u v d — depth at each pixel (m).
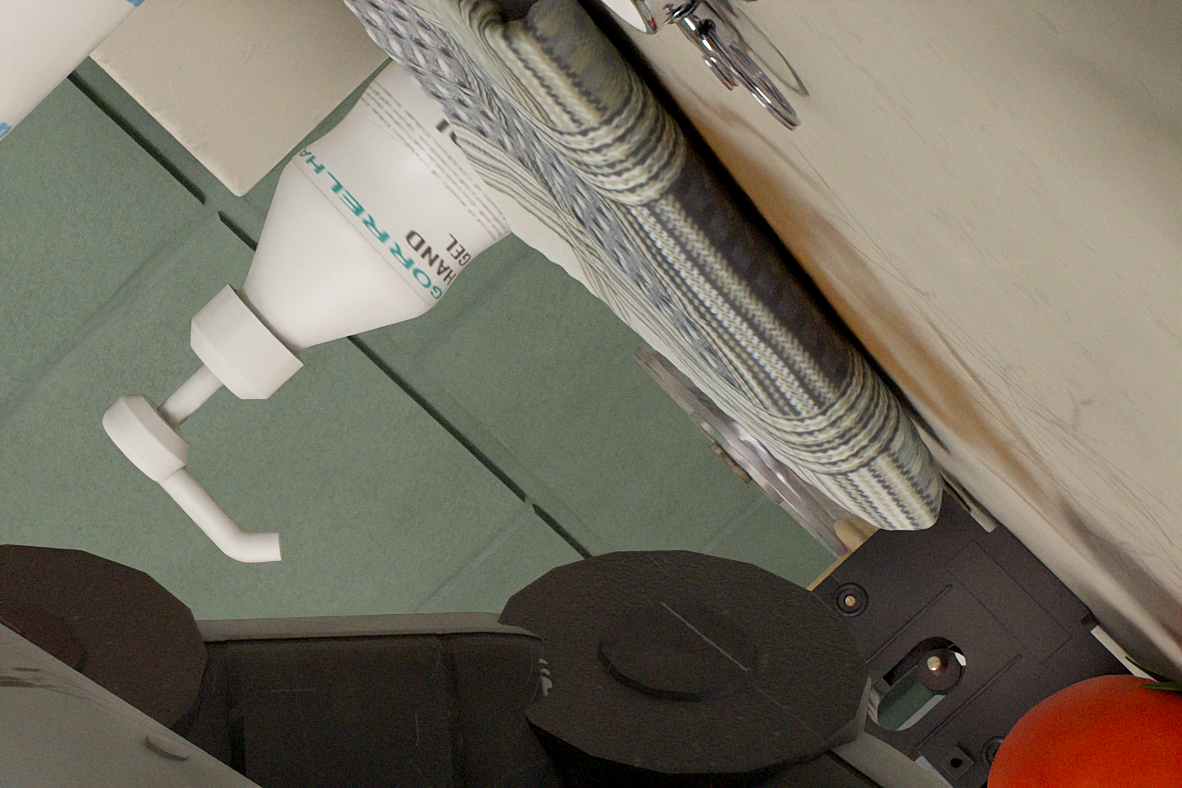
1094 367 0.336
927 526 0.553
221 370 0.824
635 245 0.496
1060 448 0.417
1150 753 0.435
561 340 1.347
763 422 0.537
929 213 0.348
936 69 0.276
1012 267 0.329
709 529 1.597
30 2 0.668
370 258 0.802
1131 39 0.209
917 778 0.167
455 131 0.640
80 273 1.091
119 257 1.099
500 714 0.169
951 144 0.300
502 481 1.413
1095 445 0.385
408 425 1.319
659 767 0.165
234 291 0.831
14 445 1.145
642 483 1.506
